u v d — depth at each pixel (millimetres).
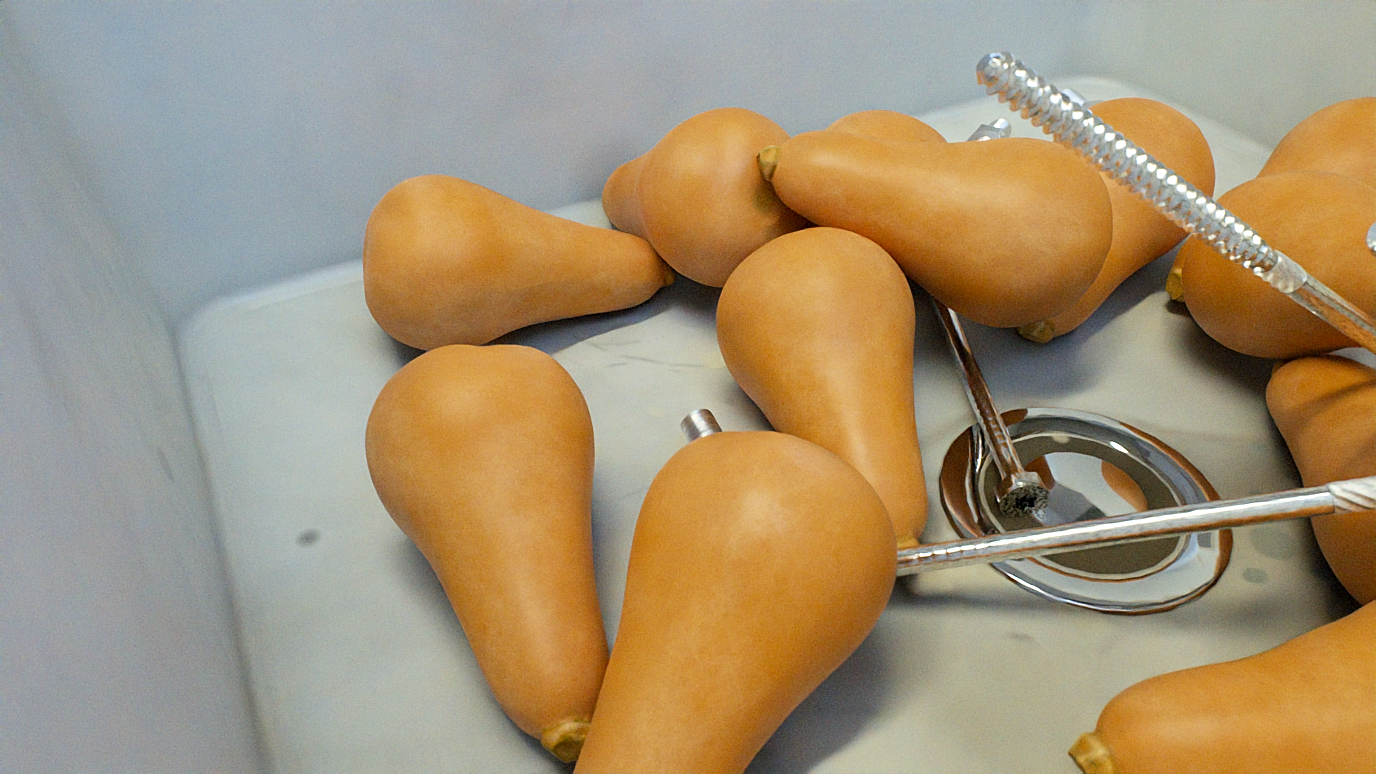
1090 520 268
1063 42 555
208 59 360
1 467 156
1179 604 292
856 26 483
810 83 489
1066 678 274
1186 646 282
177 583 237
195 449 334
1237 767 211
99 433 221
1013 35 534
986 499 325
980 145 338
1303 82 478
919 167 333
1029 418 353
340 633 287
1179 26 526
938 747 259
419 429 263
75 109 339
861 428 298
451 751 258
